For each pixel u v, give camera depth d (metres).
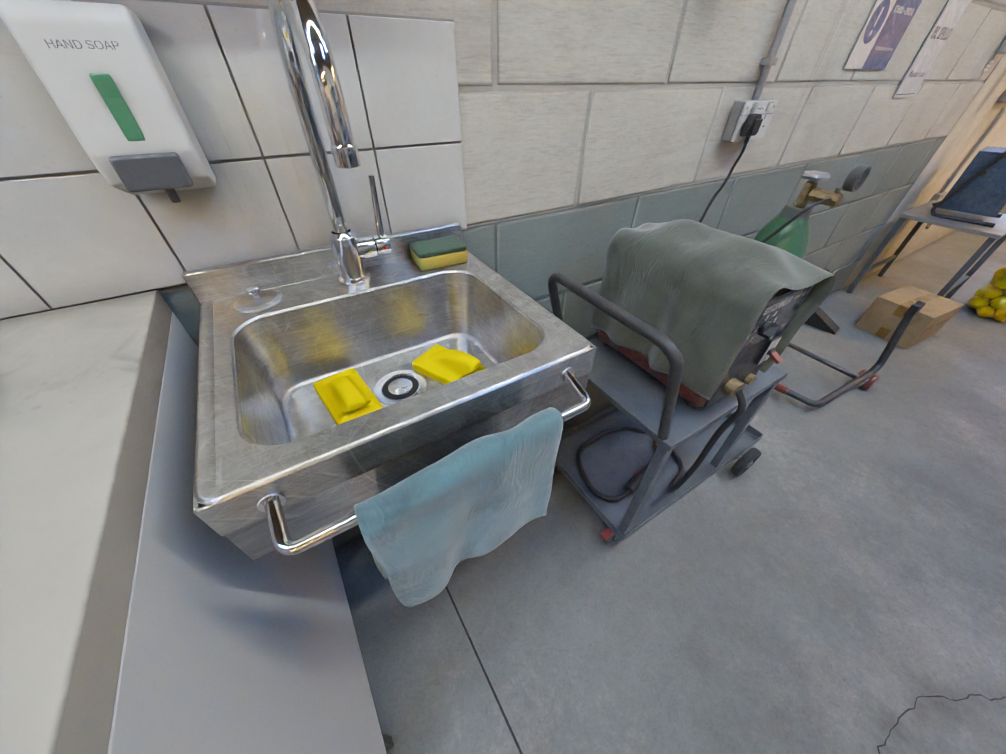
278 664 0.432
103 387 0.369
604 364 0.949
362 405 0.524
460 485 0.373
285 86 0.474
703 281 0.675
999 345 2.012
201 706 0.282
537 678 0.894
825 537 1.173
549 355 0.463
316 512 0.379
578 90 0.699
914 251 3.049
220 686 0.314
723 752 0.801
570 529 1.183
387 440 0.371
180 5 0.395
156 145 0.386
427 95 0.563
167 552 0.316
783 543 1.156
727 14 0.776
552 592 1.041
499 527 0.504
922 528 1.200
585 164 0.803
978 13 1.340
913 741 0.818
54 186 0.420
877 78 1.231
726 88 0.897
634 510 0.945
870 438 1.491
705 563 1.107
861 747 0.810
